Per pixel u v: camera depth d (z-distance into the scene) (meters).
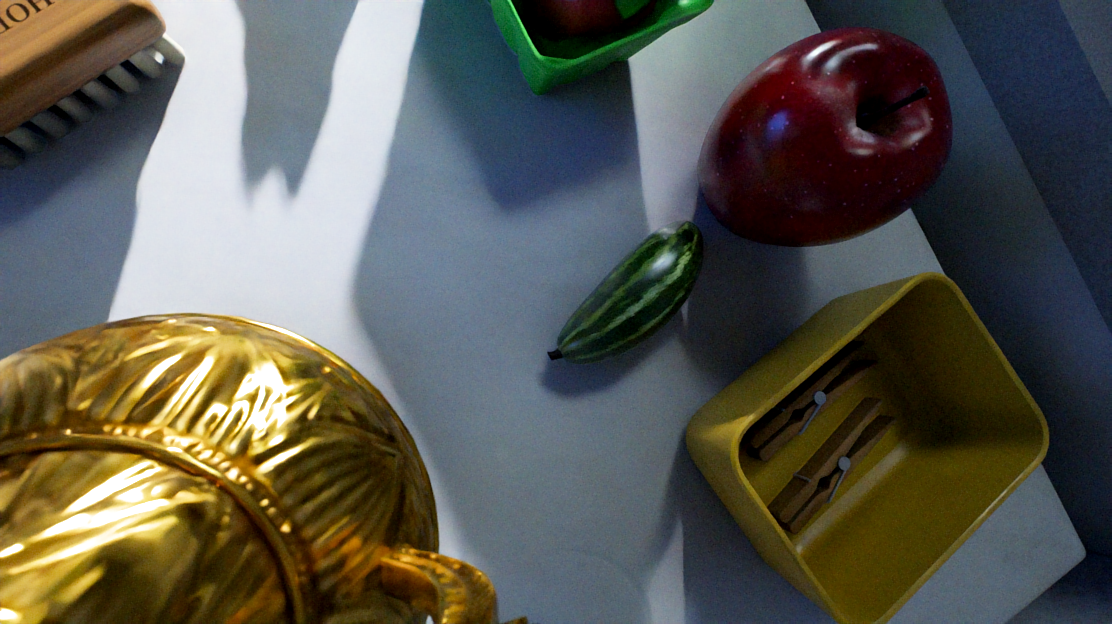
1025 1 0.232
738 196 0.201
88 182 0.202
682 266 0.211
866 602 0.202
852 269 0.262
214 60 0.214
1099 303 0.260
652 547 0.231
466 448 0.219
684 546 0.233
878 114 0.176
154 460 0.086
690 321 0.243
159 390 0.095
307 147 0.218
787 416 0.233
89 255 0.200
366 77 0.225
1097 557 0.324
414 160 0.226
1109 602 0.296
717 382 0.243
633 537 0.229
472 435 0.220
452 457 0.218
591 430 0.230
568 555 0.223
